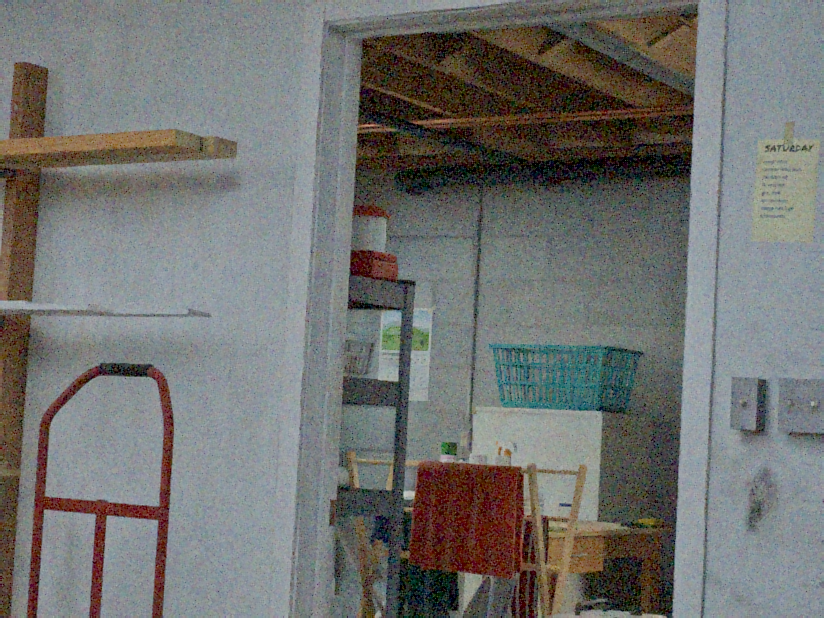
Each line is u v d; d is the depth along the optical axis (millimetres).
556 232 7788
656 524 6704
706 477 3424
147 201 4278
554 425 7145
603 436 7048
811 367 3341
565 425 7119
